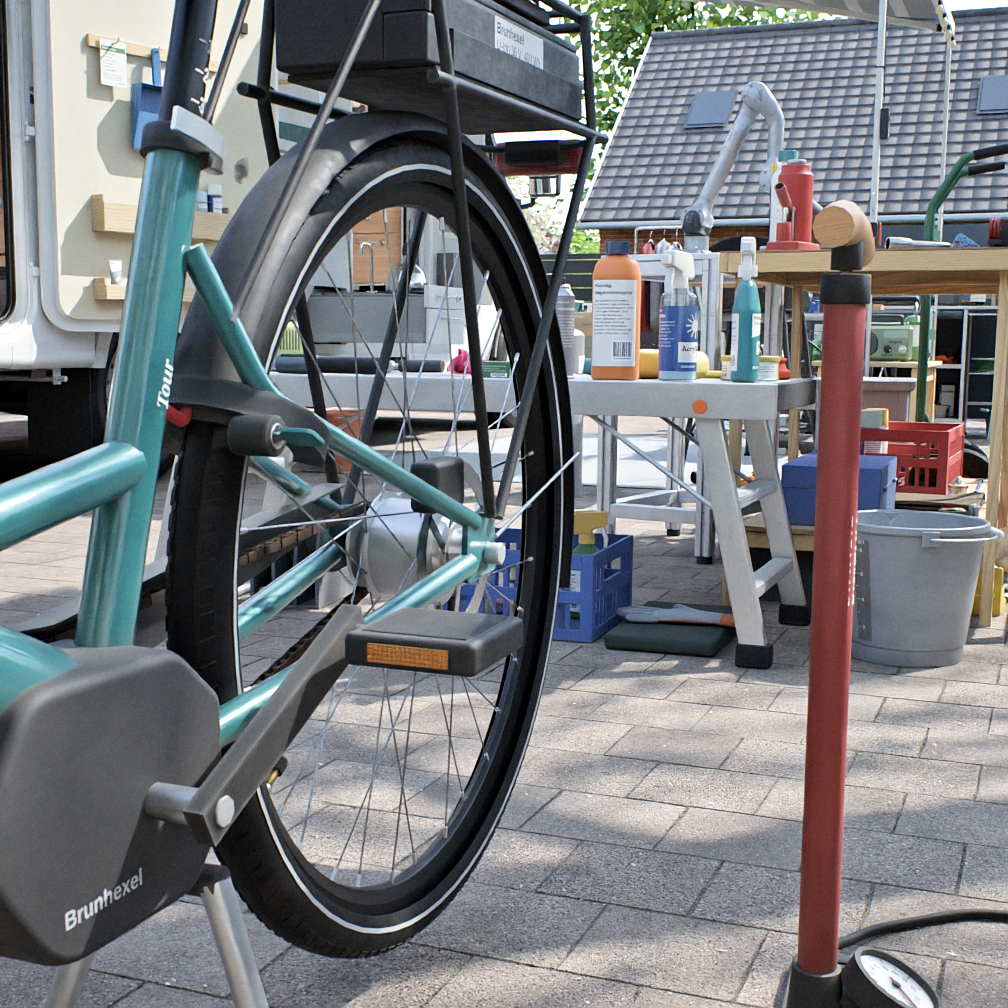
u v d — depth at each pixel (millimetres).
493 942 1324
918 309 5460
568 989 1230
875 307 7058
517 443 1248
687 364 2465
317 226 1008
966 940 1339
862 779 1832
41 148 4505
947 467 3594
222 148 873
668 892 1448
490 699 2220
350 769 1852
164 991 1219
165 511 2876
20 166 4495
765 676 2390
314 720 2089
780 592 2827
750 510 3800
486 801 1414
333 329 6217
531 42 1275
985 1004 1209
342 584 3063
